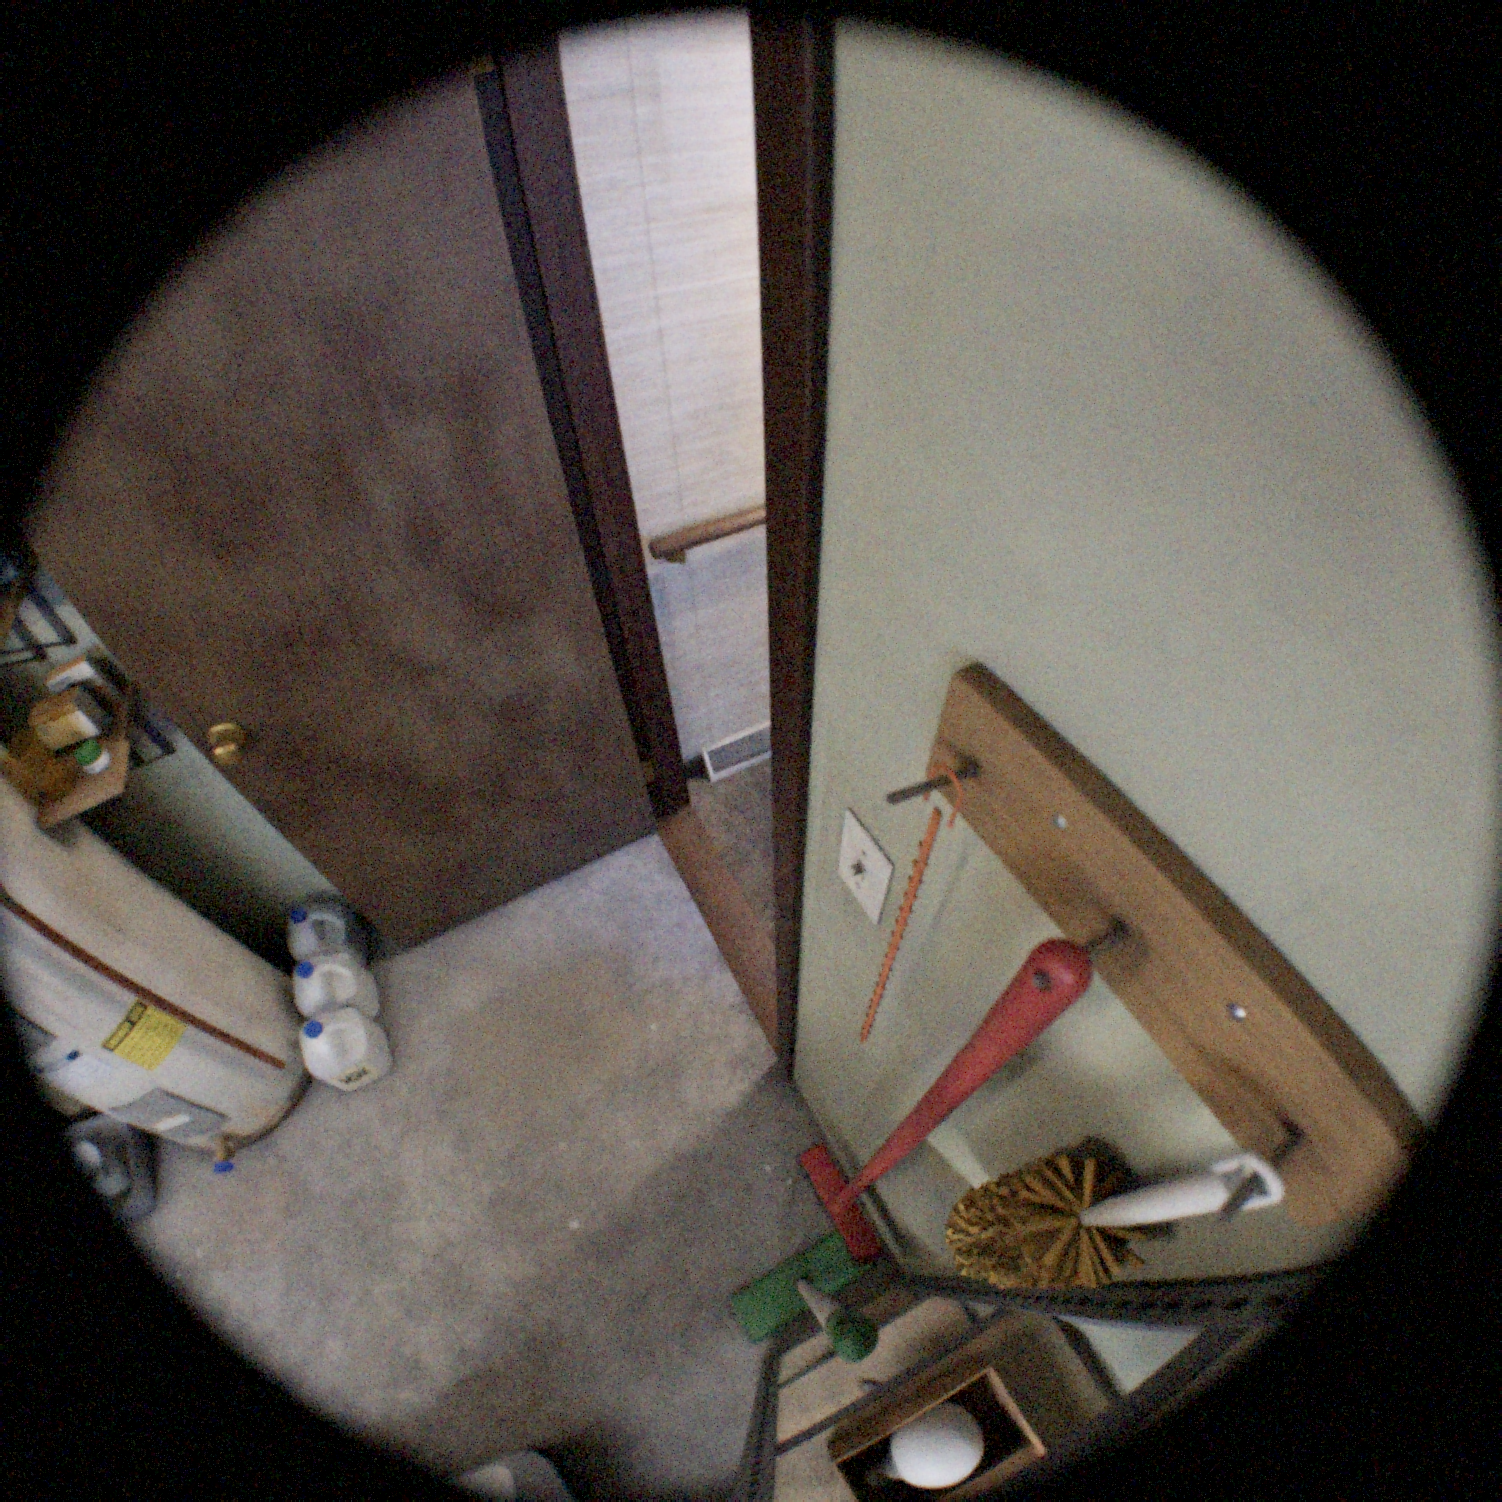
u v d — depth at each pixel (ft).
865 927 2.273
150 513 2.824
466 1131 5.162
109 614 3.002
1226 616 0.712
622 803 6.229
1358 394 0.488
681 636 5.835
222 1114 4.622
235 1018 4.595
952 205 0.788
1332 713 0.639
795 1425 2.725
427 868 5.517
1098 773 0.993
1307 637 0.634
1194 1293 1.128
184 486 2.838
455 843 5.483
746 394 4.531
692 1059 5.471
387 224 2.555
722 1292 4.429
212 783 4.622
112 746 3.461
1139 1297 1.315
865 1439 1.608
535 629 4.464
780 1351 4.164
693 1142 5.075
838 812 2.068
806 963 3.290
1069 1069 1.411
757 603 5.981
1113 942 0.964
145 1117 4.100
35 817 3.163
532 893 6.495
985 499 0.986
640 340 3.950
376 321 2.815
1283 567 0.629
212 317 2.434
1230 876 0.843
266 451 2.943
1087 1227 1.226
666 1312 4.359
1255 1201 0.754
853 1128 3.923
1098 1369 1.868
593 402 3.743
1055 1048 1.434
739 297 4.021
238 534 3.124
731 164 3.421
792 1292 4.361
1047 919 1.279
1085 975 0.890
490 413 3.381
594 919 6.295
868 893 2.063
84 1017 3.397
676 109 3.089
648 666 5.392
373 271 2.663
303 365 2.781
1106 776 0.991
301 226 2.378
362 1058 5.101
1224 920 0.835
